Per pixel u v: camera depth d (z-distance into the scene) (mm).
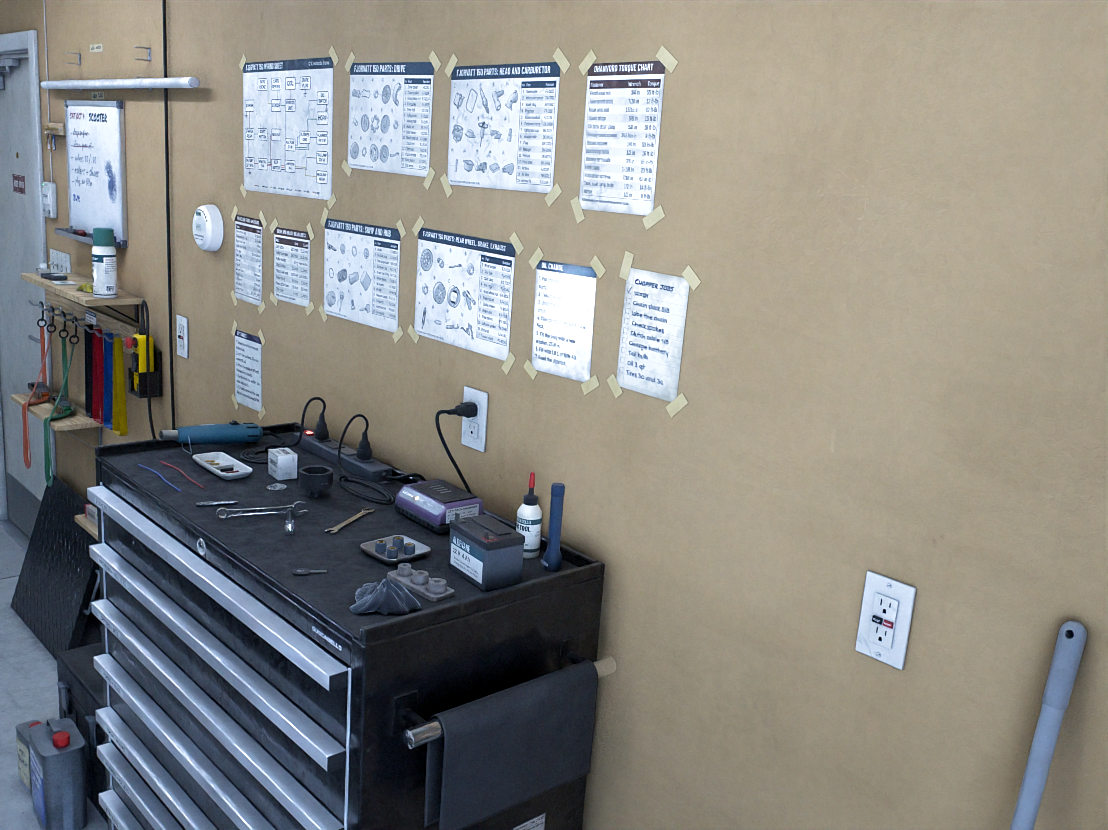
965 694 1290
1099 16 1095
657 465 1637
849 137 1327
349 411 2314
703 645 1605
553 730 1595
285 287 2470
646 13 1555
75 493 3711
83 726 2780
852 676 1410
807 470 1429
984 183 1205
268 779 1624
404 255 2091
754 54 1420
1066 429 1166
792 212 1402
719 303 1511
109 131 3165
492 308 1899
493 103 1835
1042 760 1181
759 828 1561
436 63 1945
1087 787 1191
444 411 1917
